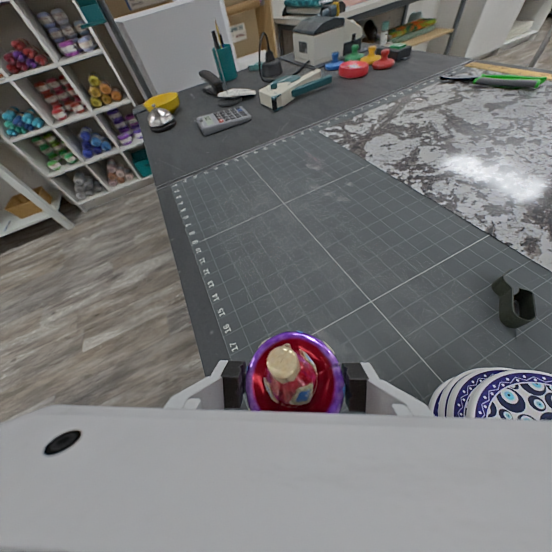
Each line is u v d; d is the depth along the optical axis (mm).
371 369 114
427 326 240
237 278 317
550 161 353
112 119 2019
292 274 306
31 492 53
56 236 2079
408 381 214
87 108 1872
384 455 60
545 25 3264
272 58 822
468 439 64
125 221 2045
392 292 268
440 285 264
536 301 237
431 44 2926
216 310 292
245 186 447
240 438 66
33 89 1725
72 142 1930
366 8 1746
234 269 327
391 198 362
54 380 1253
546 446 61
